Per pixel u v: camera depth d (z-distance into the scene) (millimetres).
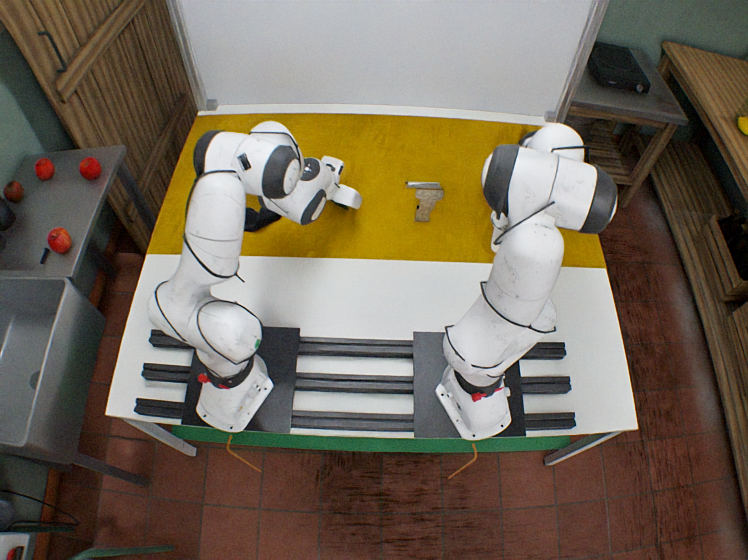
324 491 1745
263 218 1481
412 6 1435
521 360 1295
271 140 905
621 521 1679
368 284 1404
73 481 1681
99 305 2114
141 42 1869
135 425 1305
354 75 1700
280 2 1418
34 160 1470
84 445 1767
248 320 873
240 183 812
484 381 1031
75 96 1481
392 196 1577
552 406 1227
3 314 1356
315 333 1319
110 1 1548
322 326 1331
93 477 1701
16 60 1351
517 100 1773
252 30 1512
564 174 651
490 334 823
